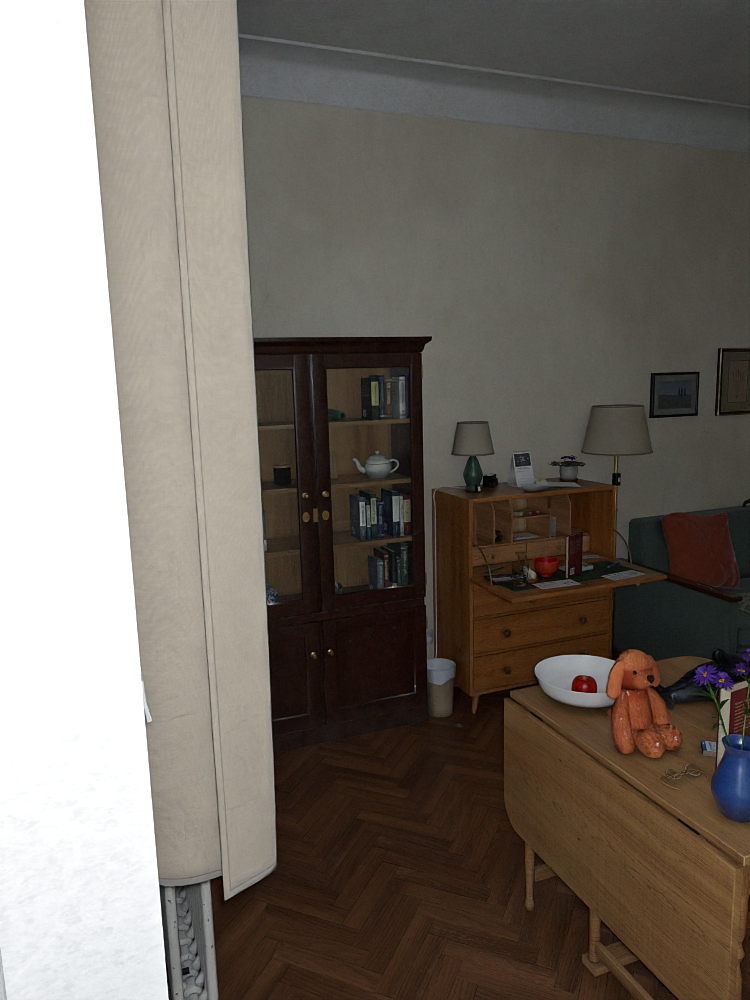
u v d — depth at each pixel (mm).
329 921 2400
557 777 2084
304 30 3135
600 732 2048
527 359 4115
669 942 1708
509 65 3549
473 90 3721
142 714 640
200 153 1032
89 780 632
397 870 2639
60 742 618
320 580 3449
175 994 1777
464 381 3991
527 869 2395
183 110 1012
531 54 3434
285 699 3468
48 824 624
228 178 1059
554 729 2232
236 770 1159
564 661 2383
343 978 2170
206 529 1092
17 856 619
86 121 560
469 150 3811
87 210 569
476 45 3324
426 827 2886
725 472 4774
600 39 3299
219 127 1043
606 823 1892
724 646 3750
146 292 1056
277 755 3472
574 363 4232
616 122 4089
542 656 3897
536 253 4040
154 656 1140
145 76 1015
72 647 611
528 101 3854
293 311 3596
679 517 4319
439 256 3834
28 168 550
